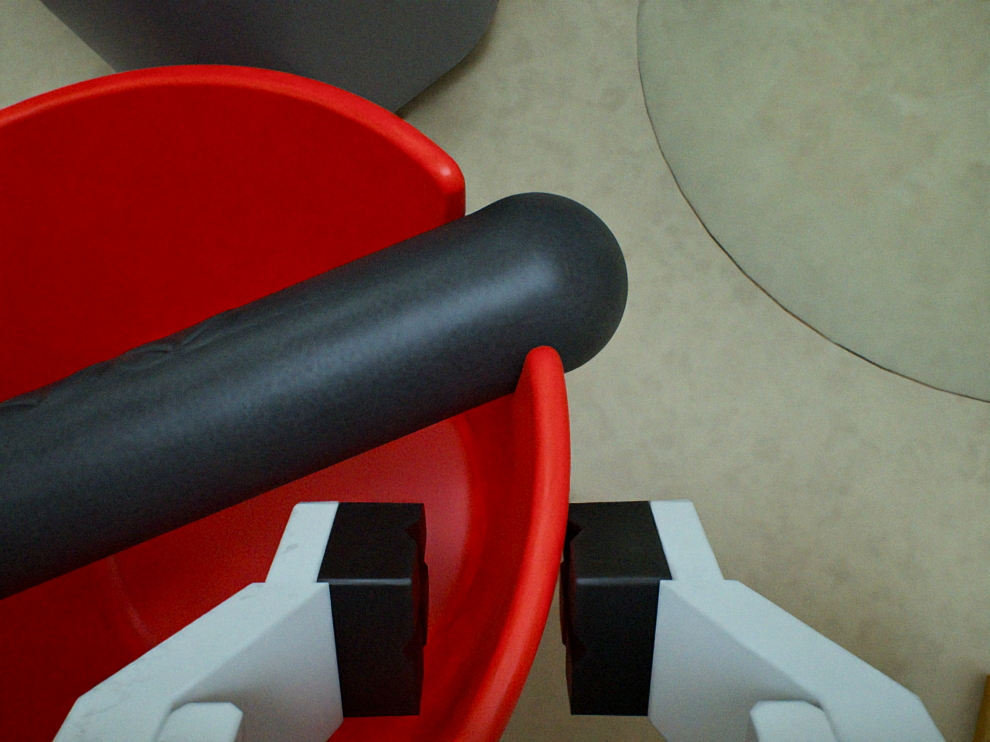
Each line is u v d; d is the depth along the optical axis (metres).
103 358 0.199
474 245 0.114
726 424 0.212
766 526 0.206
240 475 0.115
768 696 0.072
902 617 0.199
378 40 0.188
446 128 0.236
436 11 0.195
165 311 0.201
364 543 0.089
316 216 0.166
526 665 0.084
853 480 0.207
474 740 0.081
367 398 0.113
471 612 0.157
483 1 0.209
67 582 0.196
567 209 0.116
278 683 0.079
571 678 0.089
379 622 0.085
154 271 0.187
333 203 0.157
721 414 0.213
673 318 0.219
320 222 0.168
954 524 0.203
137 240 0.175
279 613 0.078
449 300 0.112
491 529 0.178
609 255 0.116
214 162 0.155
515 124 0.235
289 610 0.078
